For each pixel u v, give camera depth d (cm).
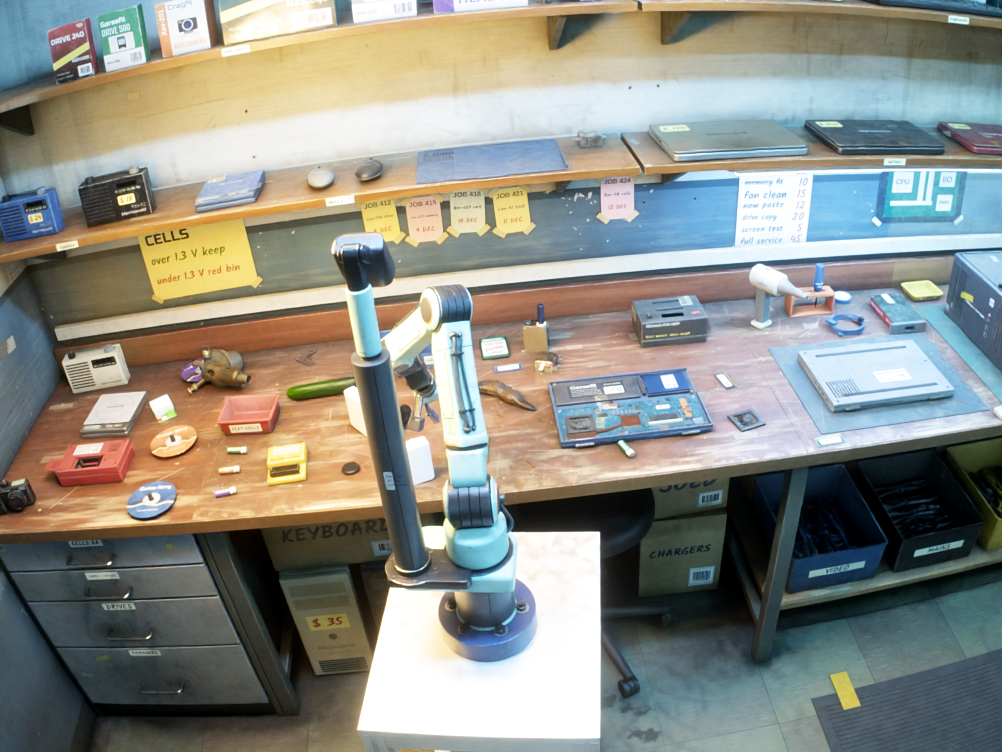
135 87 174.7
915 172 208.6
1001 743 177.2
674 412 180.1
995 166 182.9
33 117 173.5
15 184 182.2
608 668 214.9
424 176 175.3
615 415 180.5
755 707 199.8
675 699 204.6
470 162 181.1
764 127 188.3
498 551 126.3
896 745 183.4
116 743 194.0
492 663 134.0
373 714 125.8
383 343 139.6
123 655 185.1
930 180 210.3
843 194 211.1
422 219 203.5
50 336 207.5
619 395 185.7
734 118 196.9
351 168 185.6
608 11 154.4
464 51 181.5
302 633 204.9
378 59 180.2
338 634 206.7
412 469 164.3
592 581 148.3
